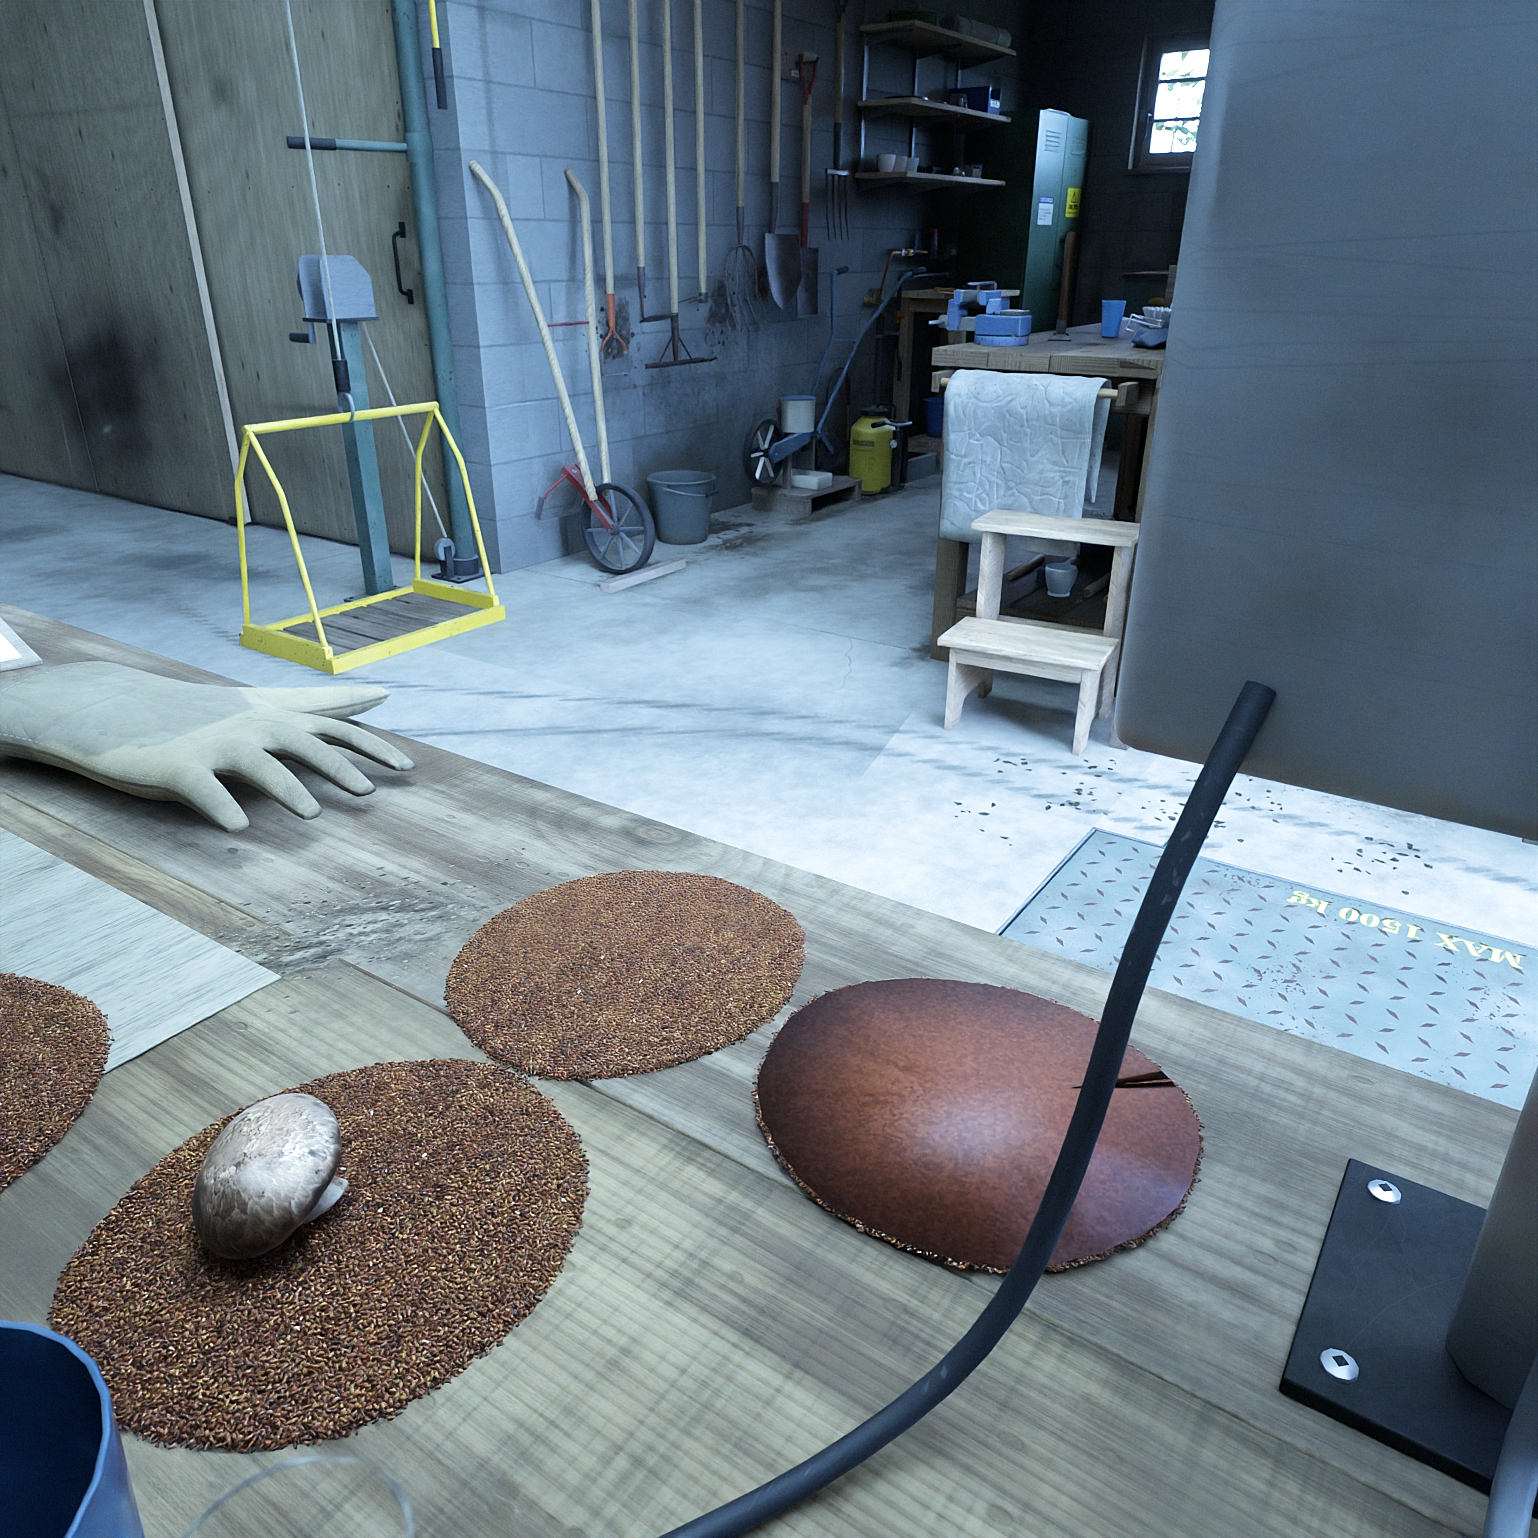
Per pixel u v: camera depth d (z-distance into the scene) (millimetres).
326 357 4391
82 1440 236
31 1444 241
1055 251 6741
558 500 4474
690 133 4602
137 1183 377
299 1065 435
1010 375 2947
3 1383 234
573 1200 373
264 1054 441
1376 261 227
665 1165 389
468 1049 444
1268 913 2150
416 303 4026
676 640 3613
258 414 4751
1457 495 232
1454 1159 394
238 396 4785
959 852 2360
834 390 5365
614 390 4585
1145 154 6741
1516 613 233
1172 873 265
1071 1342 327
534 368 4215
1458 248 219
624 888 549
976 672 3048
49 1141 395
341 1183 365
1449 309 223
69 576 4255
